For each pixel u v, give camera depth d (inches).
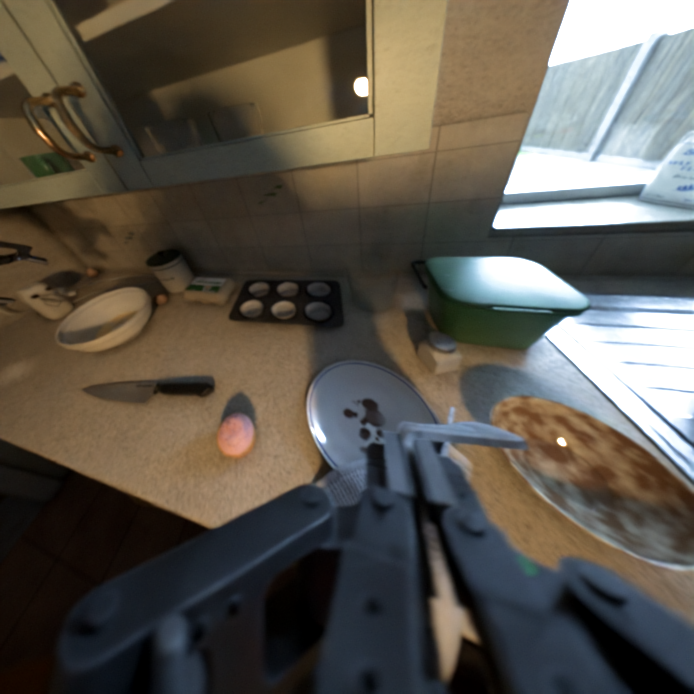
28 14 9.40
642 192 20.92
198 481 13.52
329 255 28.00
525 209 23.57
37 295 28.83
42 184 15.57
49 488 35.91
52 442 16.94
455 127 17.42
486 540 2.02
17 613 27.03
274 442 14.59
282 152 10.43
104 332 26.00
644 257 19.89
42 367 23.83
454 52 15.25
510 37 14.29
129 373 21.27
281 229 27.28
